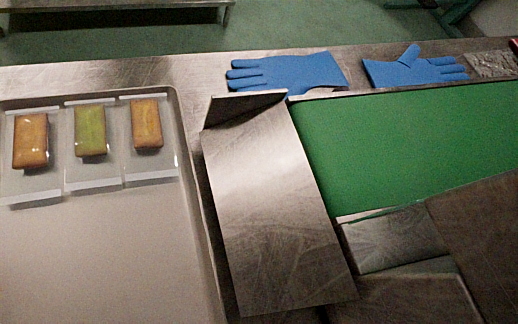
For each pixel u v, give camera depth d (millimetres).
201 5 1515
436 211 187
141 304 324
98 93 424
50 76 446
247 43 1657
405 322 223
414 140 351
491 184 156
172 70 480
